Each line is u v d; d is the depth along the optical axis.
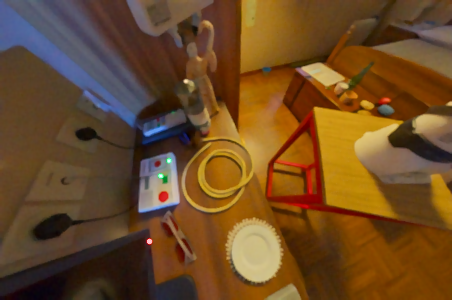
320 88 0.937
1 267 0.118
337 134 0.367
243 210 0.305
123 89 0.402
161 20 0.170
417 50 1.020
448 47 1.000
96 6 0.226
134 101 0.459
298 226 0.859
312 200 0.335
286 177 1.058
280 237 0.266
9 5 0.185
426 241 0.708
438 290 0.586
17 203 0.146
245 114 1.465
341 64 1.028
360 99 0.845
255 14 1.187
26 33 0.204
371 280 0.653
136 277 0.173
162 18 0.169
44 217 0.162
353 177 0.297
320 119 0.402
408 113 0.717
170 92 0.483
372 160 0.288
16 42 0.187
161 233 0.289
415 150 0.210
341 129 0.375
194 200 0.327
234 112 0.742
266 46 1.541
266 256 0.242
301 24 1.396
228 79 0.518
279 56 1.732
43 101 0.208
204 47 0.375
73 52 0.273
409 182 0.266
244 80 1.819
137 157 0.411
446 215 0.229
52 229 0.154
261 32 1.366
